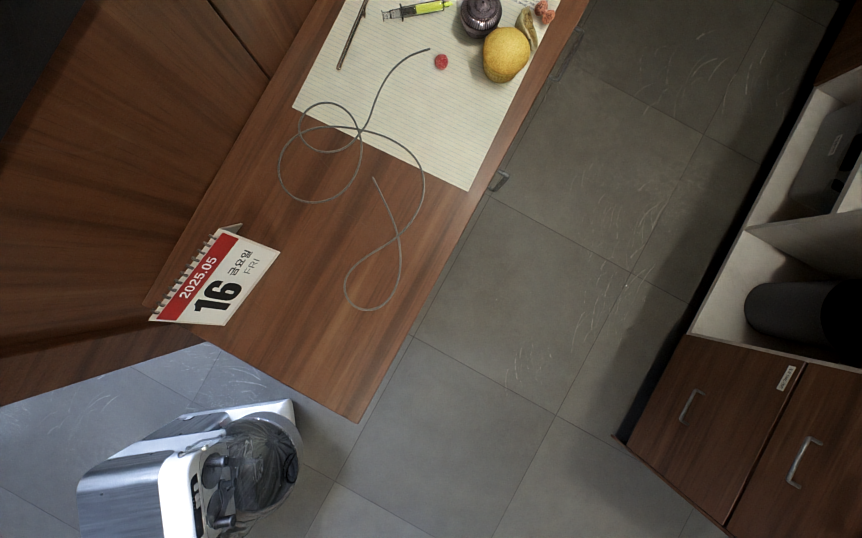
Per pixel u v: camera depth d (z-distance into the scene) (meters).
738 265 1.319
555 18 0.532
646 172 1.434
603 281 1.418
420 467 1.390
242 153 0.523
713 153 1.438
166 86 0.382
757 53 1.453
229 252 0.443
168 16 0.346
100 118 0.336
